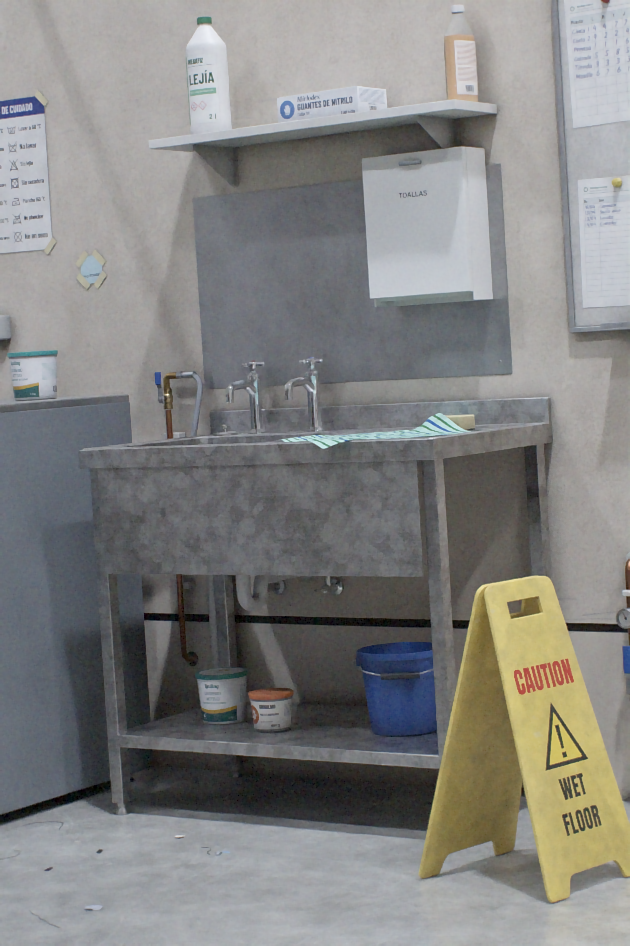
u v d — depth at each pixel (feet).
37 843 16.296
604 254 16.206
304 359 17.532
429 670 16.150
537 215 16.543
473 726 14.416
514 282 16.702
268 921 13.655
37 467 17.385
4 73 19.454
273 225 17.924
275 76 17.801
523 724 13.914
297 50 17.659
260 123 17.923
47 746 17.417
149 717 18.524
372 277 16.994
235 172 18.090
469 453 15.538
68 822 16.976
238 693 17.241
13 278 19.589
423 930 13.225
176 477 16.451
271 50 17.803
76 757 17.714
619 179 16.069
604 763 14.336
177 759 18.964
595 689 16.589
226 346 18.296
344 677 17.895
